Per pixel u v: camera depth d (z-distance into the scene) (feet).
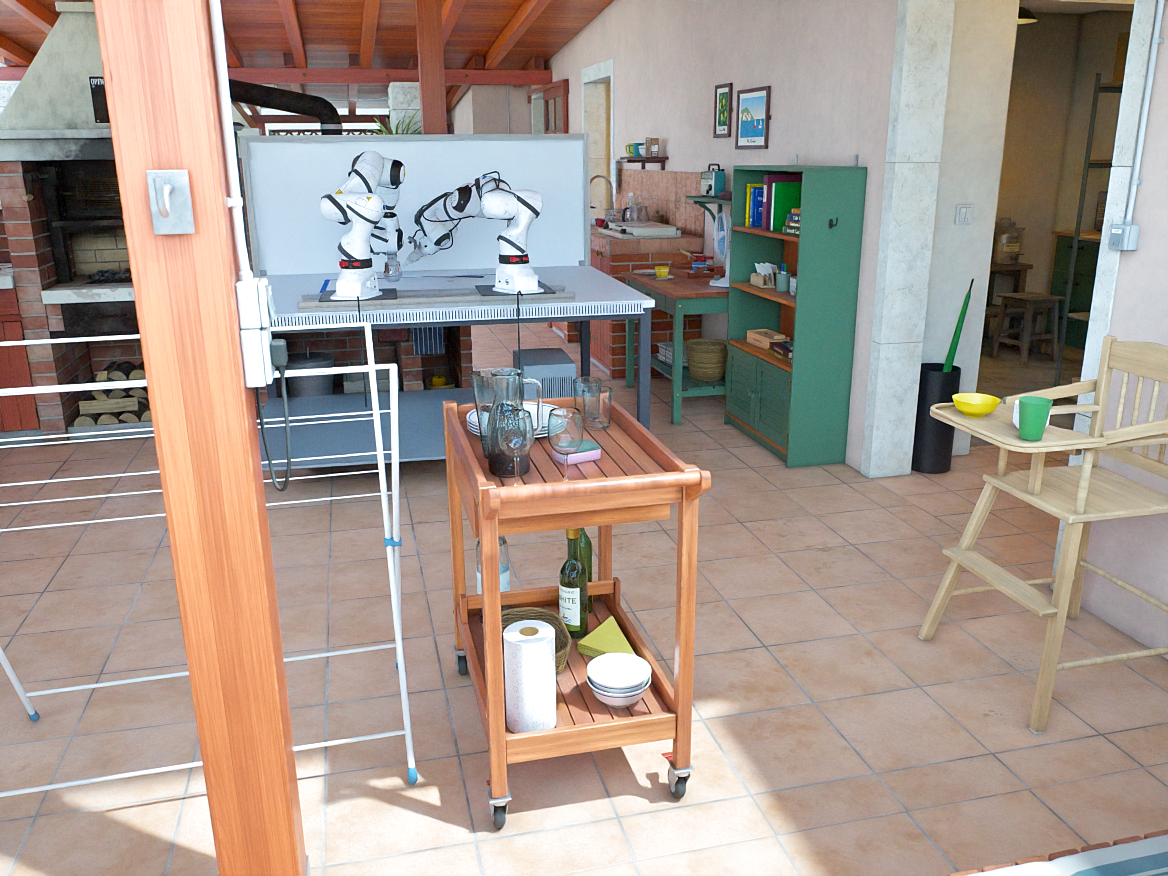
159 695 8.653
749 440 16.182
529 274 12.362
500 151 15.850
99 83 15.023
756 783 7.384
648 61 22.788
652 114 22.804
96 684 8.121
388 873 6.484
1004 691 8.603
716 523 12.577
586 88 28.833
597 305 12.461
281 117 41.523
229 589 5.135
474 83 32.378
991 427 7.970
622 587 10.747
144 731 8.109
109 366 17.640
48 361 15.842
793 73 15.652
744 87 17.568
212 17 4.525
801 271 13.883
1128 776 7.408
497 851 6.684
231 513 5.021
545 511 6.210
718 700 8.512
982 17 13.334
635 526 12.499
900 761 7.631
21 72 29.188
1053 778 7.398
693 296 16.445
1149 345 8.222
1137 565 9.388
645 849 6.692
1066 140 23.991
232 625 5.195
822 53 14.672
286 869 5.703
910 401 14.043
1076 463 10.062
